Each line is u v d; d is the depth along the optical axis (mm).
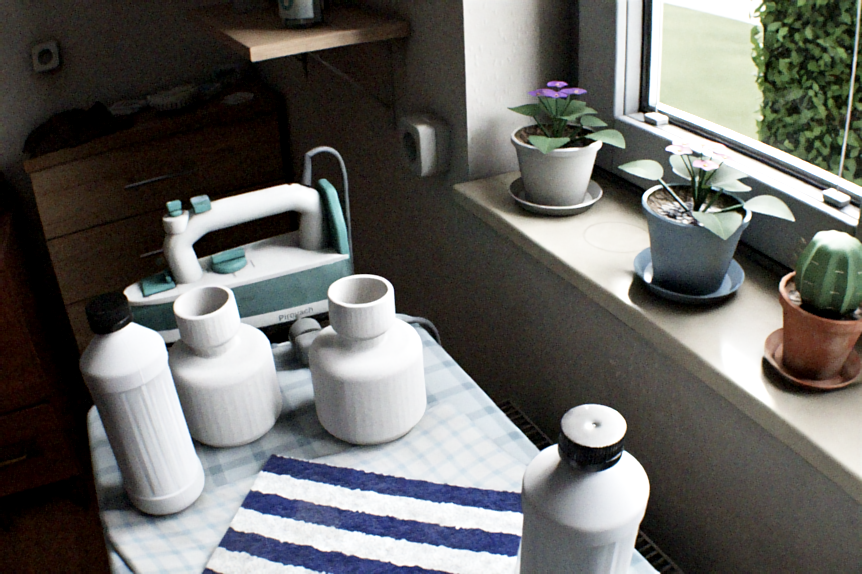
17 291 1376
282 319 809
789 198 617
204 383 583
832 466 448
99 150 1435
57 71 1561
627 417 720
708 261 607
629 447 728
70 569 1489
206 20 1128
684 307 627
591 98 848
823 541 496
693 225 586
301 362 723
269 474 585
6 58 1475
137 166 1509
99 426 646
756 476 560
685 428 637
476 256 938
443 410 662
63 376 1744
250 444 628
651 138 772
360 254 1381
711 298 613
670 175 761
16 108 1543
